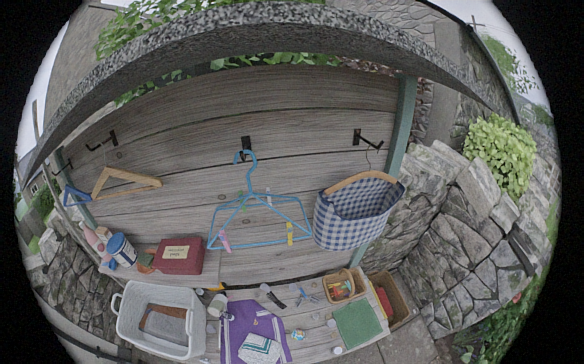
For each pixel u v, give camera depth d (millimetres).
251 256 646
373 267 1297
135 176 288
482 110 899
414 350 674
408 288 1269
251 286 1019
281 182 463
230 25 65
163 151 343
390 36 77
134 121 277
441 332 623
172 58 117
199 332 487
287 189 480
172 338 444
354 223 418
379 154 466
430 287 971
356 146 437
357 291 725
